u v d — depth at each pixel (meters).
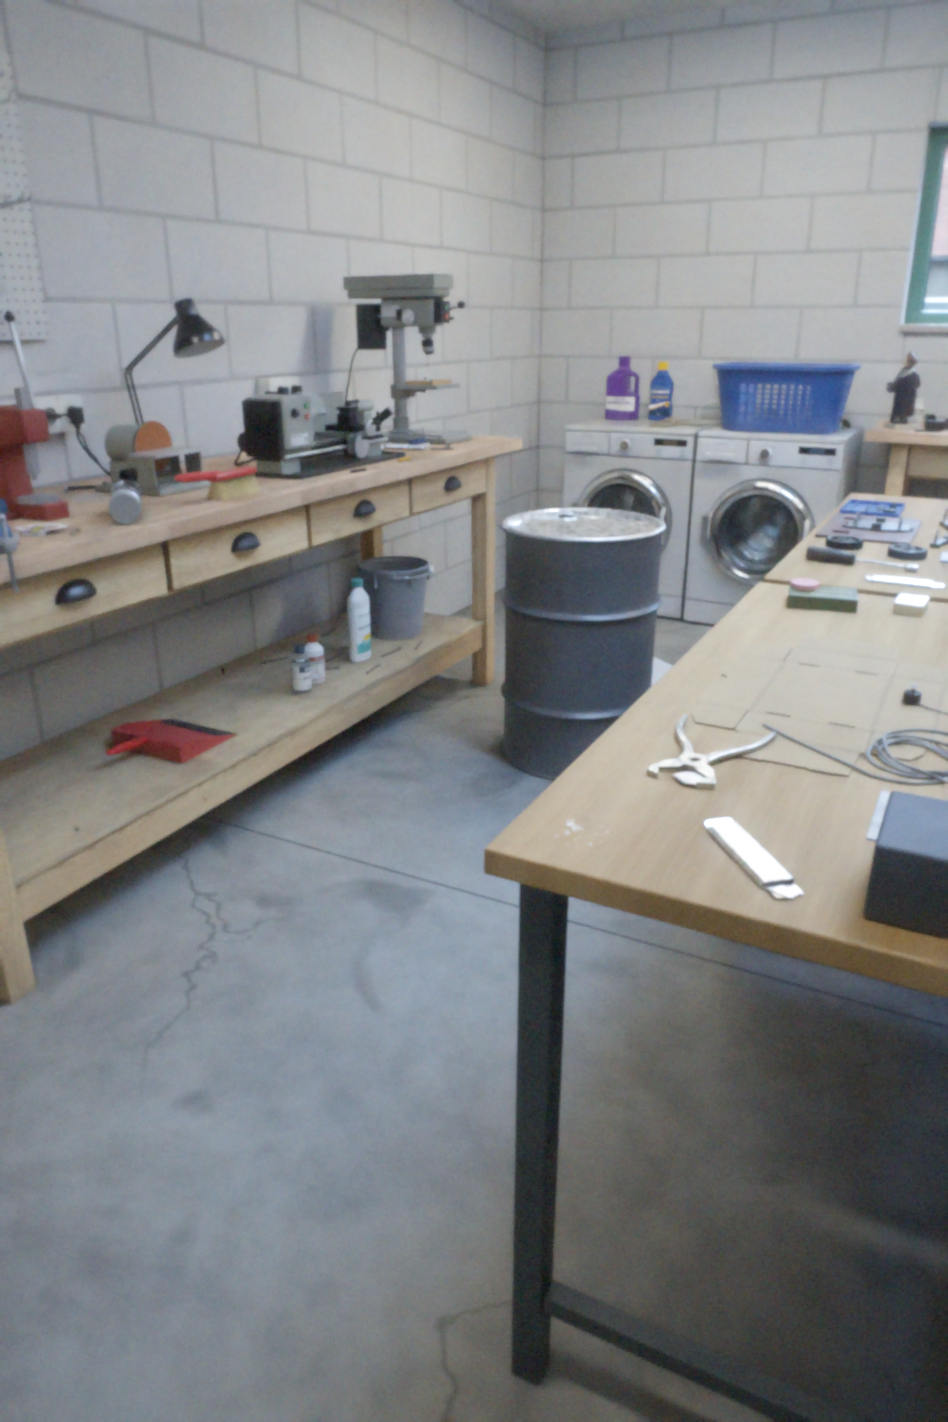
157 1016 1.948
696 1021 1.924
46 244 2.393
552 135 4.571
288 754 2.706
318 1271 1.416
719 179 4.301
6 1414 1.220
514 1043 1.870
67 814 2.208
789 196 4.196
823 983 2.030
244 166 2.932
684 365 4.647
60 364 2.491
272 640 3.463
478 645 3.635
